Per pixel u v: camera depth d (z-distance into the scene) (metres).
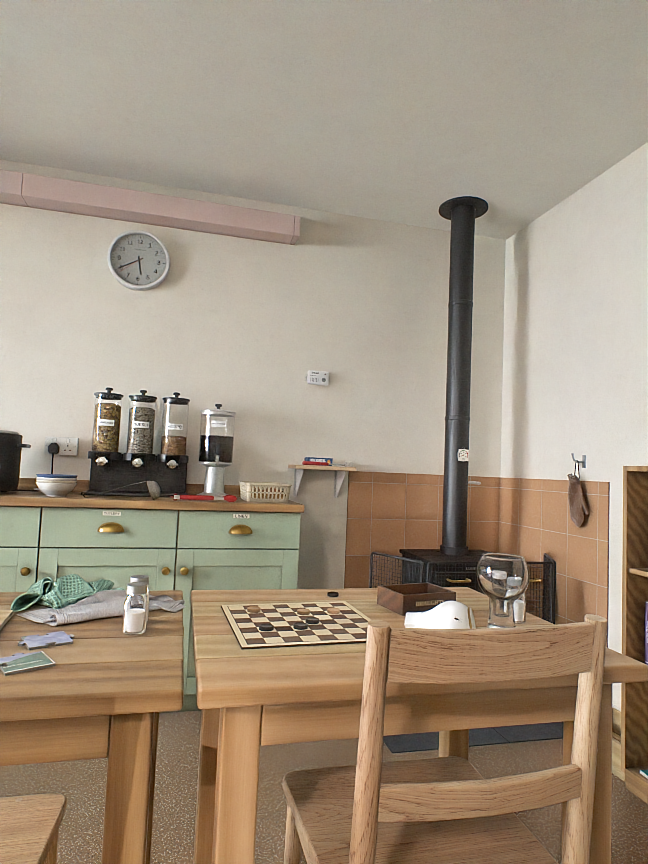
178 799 1.741
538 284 3.007
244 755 0.833
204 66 1.997
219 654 0.931
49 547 2.228
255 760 0.836
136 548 2.303
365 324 3.100
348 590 1.473
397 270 3.164
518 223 3.122
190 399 2.844
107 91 2.155
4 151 2.610
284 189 2.854
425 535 3.116
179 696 0.777
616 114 2.162
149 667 0.858
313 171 2.670
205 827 1.288
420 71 1.976
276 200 2.975
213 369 2.880
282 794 1.792
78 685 0.778
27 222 2.696
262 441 2.924
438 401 3.186
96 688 0.770
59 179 2.619
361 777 0.717
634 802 1.831
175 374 2.832
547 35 1.792
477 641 0.732
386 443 3.095
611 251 2.495
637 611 1.944
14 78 2.104
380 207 3.003
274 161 2.597
